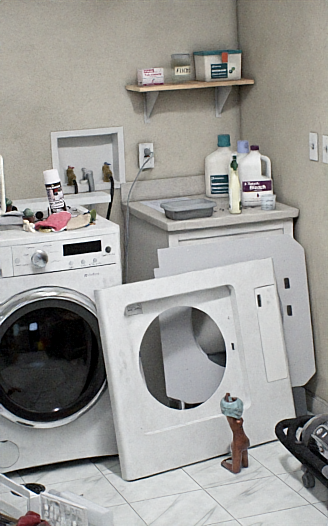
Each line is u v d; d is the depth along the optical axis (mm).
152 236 5402
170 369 5135
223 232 5299
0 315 4664
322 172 5136
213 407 5049
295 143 5342
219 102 5796
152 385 5642
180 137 5784
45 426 4812
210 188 5734
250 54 5673
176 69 5563
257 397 5111
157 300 4928
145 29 5622
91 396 4857
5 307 4673
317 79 5082
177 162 5803
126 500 4625
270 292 5164
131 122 5684
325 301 5247
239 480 4767
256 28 5580
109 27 5561
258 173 5448
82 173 5742
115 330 4773
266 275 5158
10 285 4703
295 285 5323
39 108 5519
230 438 5034
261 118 5641
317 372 5399
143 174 5754
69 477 4868
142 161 5712
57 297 4723
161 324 5117
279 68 5405
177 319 5140
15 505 4623
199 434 4957
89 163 5744
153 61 5665
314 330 5378
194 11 5689
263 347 5135
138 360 4872
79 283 4802
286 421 4903
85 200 5366
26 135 5522
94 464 4991
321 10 4981
